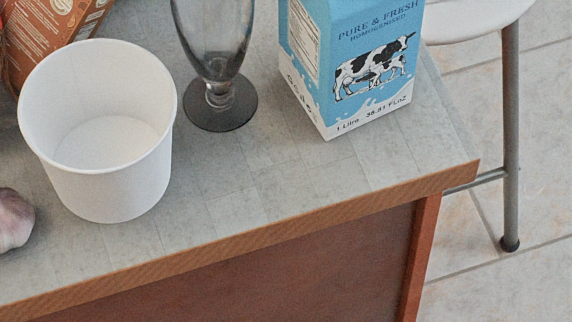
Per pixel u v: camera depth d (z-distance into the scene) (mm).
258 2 1136
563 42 2237
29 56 1047
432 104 1083
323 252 1206
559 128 2151
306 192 1042
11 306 999
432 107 1082
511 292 2004
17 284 1003
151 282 1140
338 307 1326
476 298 1999
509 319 1981
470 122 2157
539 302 1995
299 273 1227
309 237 1170
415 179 1049
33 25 1035
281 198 1040
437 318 1983
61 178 969
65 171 950
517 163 1859
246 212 1034
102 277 1009
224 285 1194
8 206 994
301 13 978
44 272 1008
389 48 995
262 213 1033
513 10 1492
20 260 1013
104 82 1035
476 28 1479
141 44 1115
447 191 1858
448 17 1486
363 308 1351
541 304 1993
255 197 1040
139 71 1013
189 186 1046
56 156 1049
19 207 998
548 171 2110
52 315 1130
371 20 950
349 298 1316
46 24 1028
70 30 1017
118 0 1138
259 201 1039
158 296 1168
